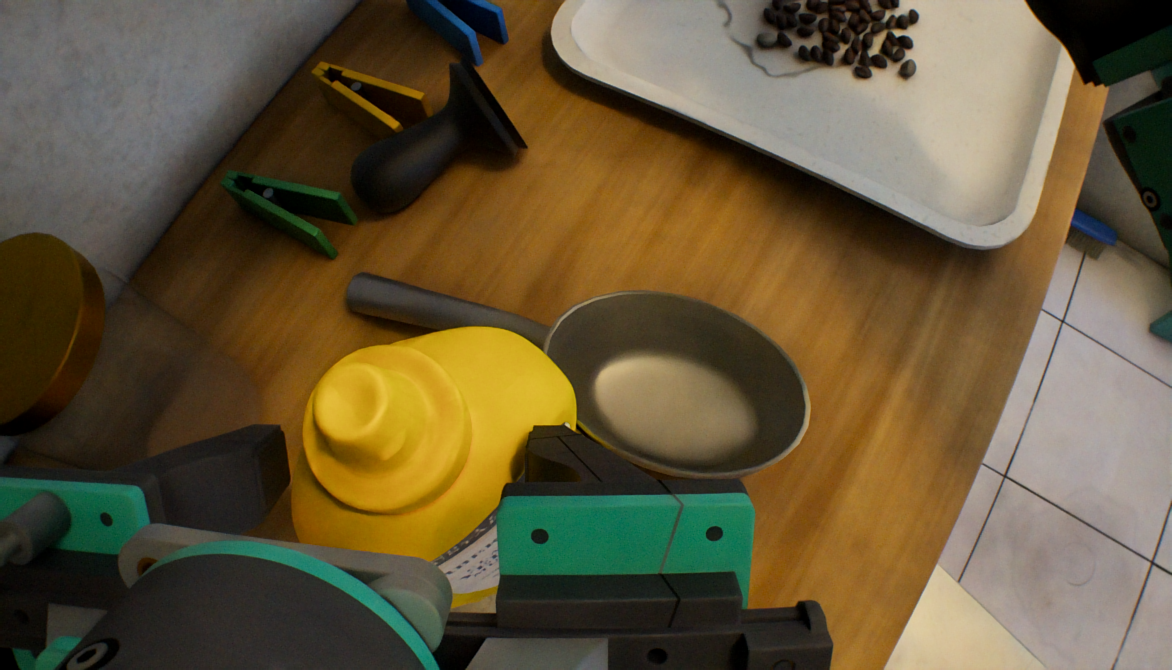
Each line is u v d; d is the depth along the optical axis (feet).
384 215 1.308
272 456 0.636
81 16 0.970
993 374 1.123
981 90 1.293
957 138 1.261
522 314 1.223
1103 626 3.418
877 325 1.167
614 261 1.241
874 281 1.192
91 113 1.078
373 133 1.366
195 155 1.336
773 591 1.047
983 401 1.110
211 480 0.575
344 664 0.291
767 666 0.380
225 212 1.345
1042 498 3.690
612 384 1.163
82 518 0.422
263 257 1.303
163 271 1.315
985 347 1.139
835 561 1.053
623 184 1.288
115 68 1.076
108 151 1.148
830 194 1.252
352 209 1.319
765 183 1.268
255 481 0.608
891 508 1.070
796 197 1.254
